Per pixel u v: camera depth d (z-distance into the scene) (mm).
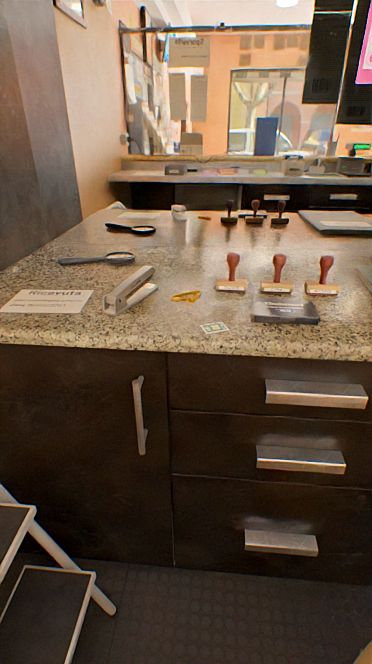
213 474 737
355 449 667
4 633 704
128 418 680
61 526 883
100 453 736
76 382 647
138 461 738
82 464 759
